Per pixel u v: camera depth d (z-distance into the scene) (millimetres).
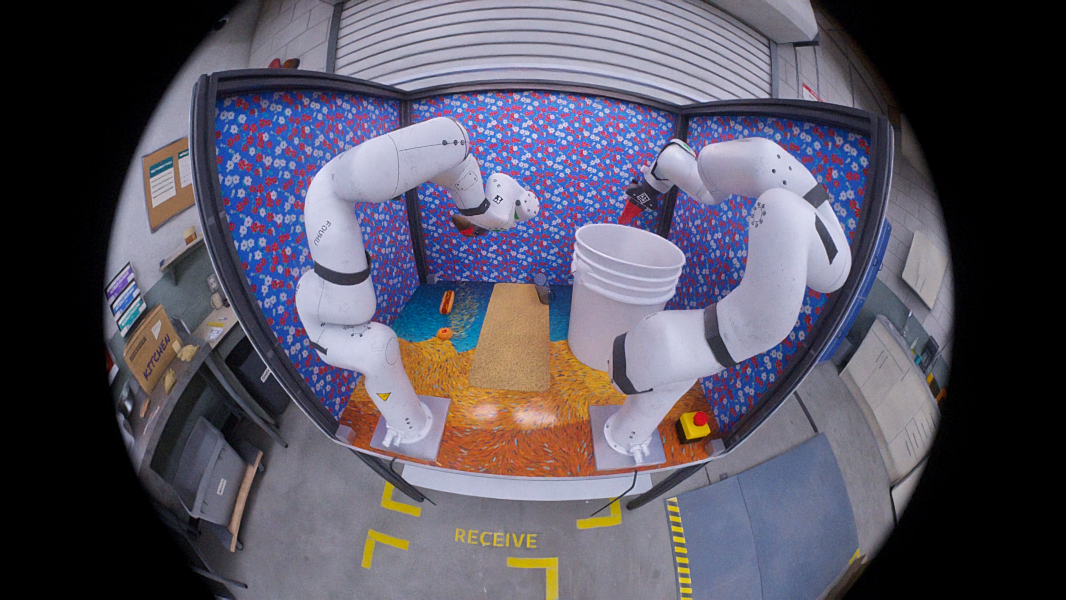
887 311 794
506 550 789
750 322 197
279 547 447
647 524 854
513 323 919
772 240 147
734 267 558
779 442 1047
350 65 676
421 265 1074
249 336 277
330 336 368
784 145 291
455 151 310
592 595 591
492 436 572
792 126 244
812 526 427
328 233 261
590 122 745
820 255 129
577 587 632
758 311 182
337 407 547
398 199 295
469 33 678
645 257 760
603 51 728
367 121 532
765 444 1070
